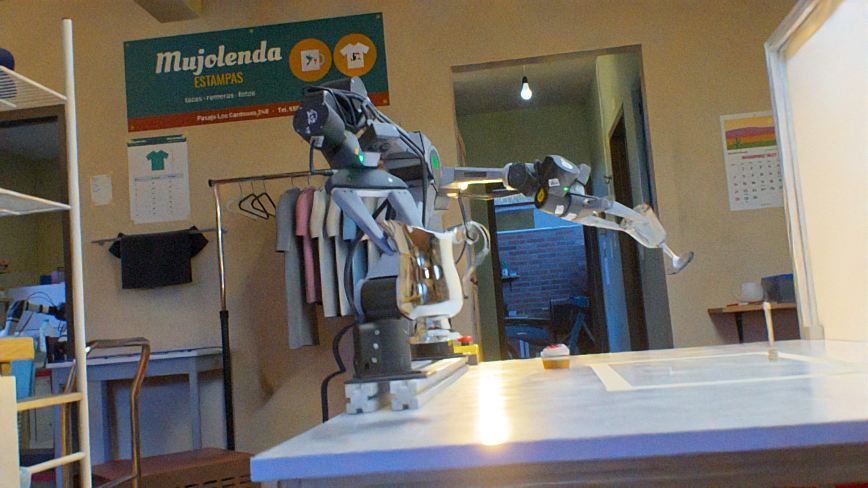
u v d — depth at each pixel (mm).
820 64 2190
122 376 3729
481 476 871
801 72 2344
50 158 8340
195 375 3689
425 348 2041
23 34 4438
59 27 4419
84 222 4313
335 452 885
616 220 6214
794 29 2314
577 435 864
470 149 7911
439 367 1614
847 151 2063
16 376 1881
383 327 1351
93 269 4287
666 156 4036
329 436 1027
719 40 4057
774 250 3948
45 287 7571
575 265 11821
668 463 850
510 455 860
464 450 866
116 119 4343
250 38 4303
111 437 4172
